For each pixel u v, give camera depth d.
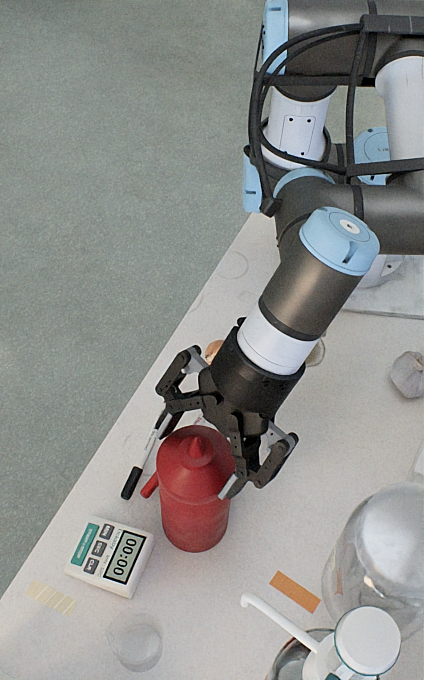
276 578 0.942
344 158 1.012
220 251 2.311
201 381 0.766
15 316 2.179
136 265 2.278
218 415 0.765
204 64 2.716
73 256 2.288
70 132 2.538
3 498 1.915
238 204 2.403
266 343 0.688
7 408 2.037
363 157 1.001
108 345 2.140
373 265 1.117
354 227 0.653
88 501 0.985
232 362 0.707
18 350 2.125
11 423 2.016
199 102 2.622
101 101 2.613
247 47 2.766
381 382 1.081
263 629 0.913
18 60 2.703
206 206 2.396
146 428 1.038
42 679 0.880
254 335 0.694
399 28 0.784
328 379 1.081
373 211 0.713
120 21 2.820
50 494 1.923
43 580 0.935
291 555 0.957
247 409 0.720
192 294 2.231
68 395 2.060
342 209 0.713
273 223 1.218
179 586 0.935
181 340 1.107
